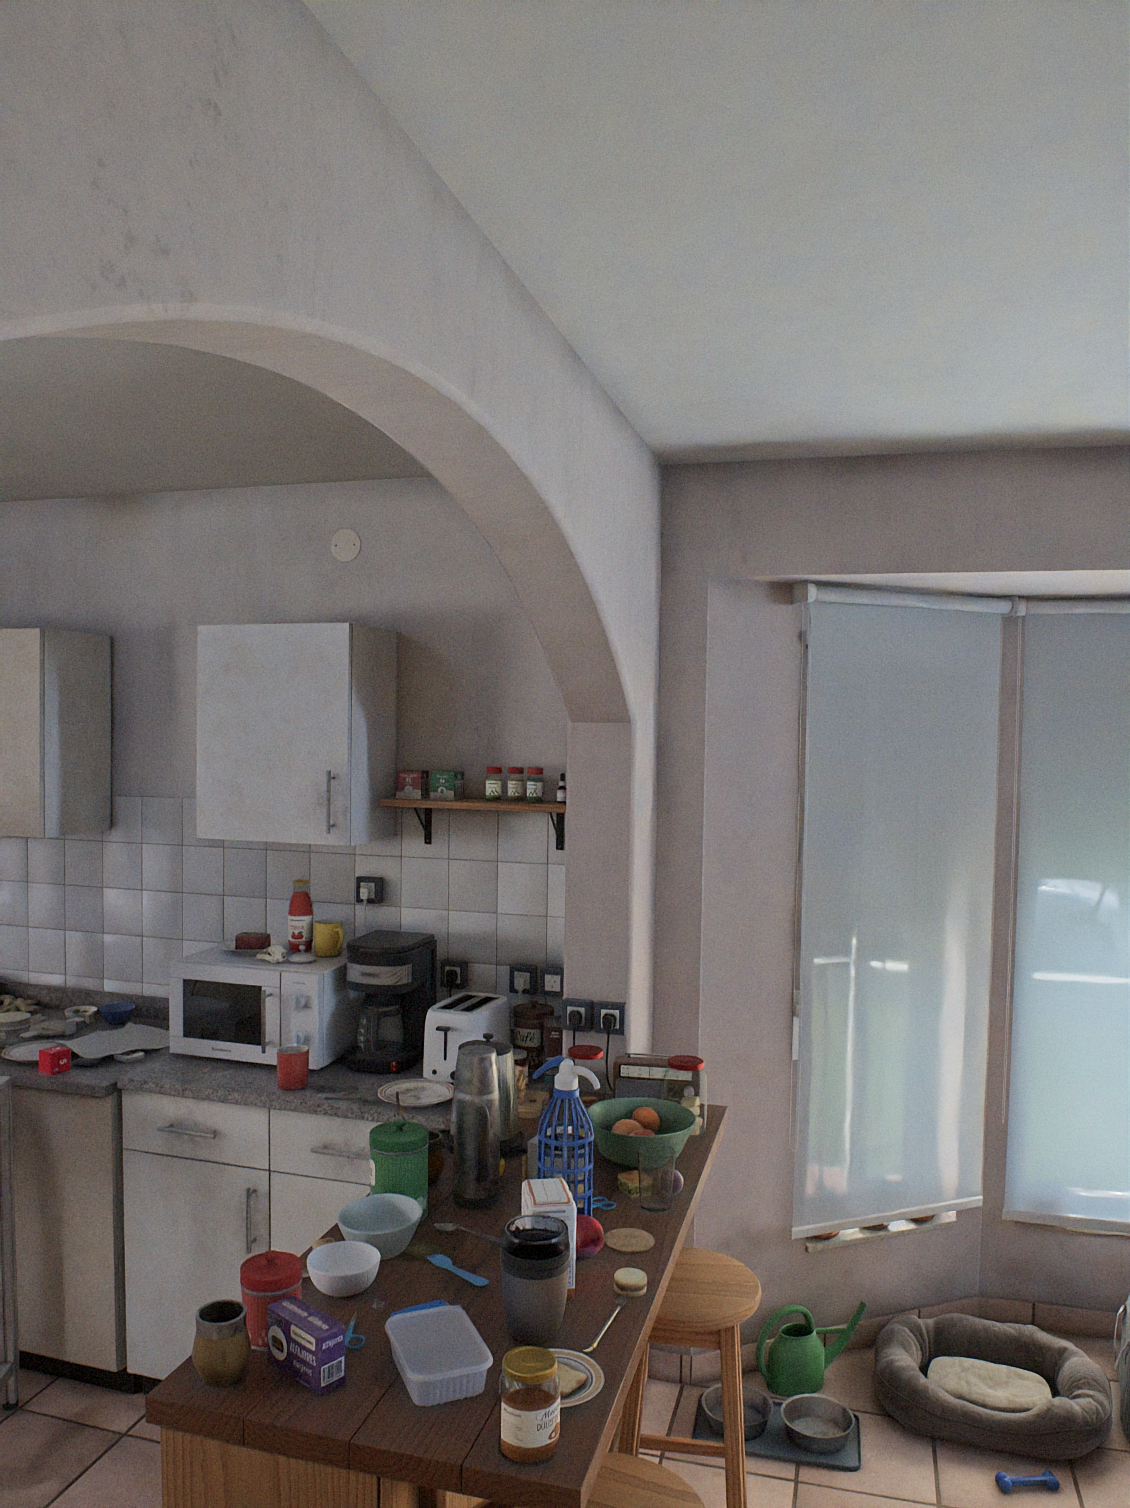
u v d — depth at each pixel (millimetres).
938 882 3220
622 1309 1732
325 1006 2918
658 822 3031
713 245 1624
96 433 2726
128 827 3495
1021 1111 3302
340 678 2925
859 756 3109
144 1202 2844
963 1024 3273
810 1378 2999
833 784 3084
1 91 702
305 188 1091
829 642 3061
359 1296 1758
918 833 3188
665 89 1220
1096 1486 2614
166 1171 2822
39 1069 2920
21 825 3212
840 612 3069
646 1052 2979
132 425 2652
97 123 793
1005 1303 3360
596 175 1420
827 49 1138
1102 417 2452
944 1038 3251
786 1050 3116
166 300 882
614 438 2434
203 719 3043
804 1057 3089
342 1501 1396
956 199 1460
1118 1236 3274
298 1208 2720
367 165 1223
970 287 1753
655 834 3024
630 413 2511
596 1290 1791
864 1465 2704
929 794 3196
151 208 858
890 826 3155
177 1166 2812
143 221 849
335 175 1151
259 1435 1427
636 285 1779
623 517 2541
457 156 1376
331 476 3189
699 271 1719
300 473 3154
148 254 857
